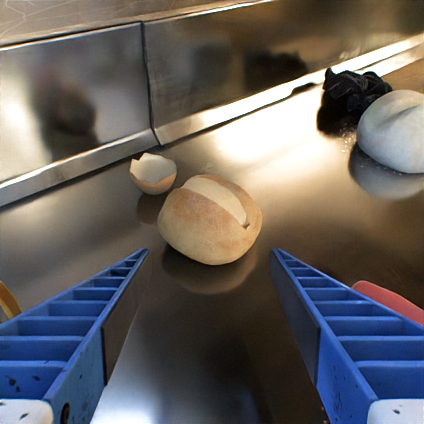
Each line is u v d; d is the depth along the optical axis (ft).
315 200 1.119
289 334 0.778
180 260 0.926
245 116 1.527
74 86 1.068
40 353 0.298
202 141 1.366
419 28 2.316
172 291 0.854
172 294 0.848
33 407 0.217
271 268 0.566
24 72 0.961
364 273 0.907
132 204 1.086
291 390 0.691
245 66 1.470
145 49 1.149
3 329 0.318
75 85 1.068
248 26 1.370
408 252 0.966
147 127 1.323
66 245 0.957
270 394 0.684
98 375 0.317
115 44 1.083
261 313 0.815
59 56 0.997
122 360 0.727
